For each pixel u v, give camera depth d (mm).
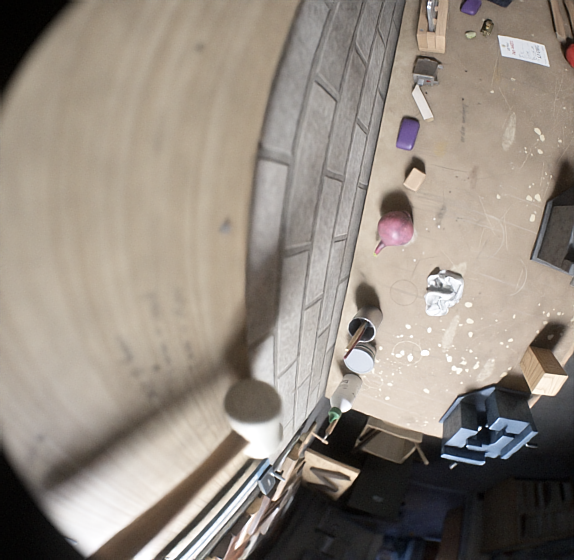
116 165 59
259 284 230
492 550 704
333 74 209
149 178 79
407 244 453
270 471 291
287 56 137
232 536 206
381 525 899
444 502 1884
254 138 137
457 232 407
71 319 51
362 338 484
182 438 129
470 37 253
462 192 382
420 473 1822
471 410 448
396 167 418
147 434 94
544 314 366
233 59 86
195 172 105
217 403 175
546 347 376
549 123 262
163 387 112
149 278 96
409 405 562
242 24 73
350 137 318
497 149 329
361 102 306
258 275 224
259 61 103
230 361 186
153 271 97
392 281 487
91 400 57
